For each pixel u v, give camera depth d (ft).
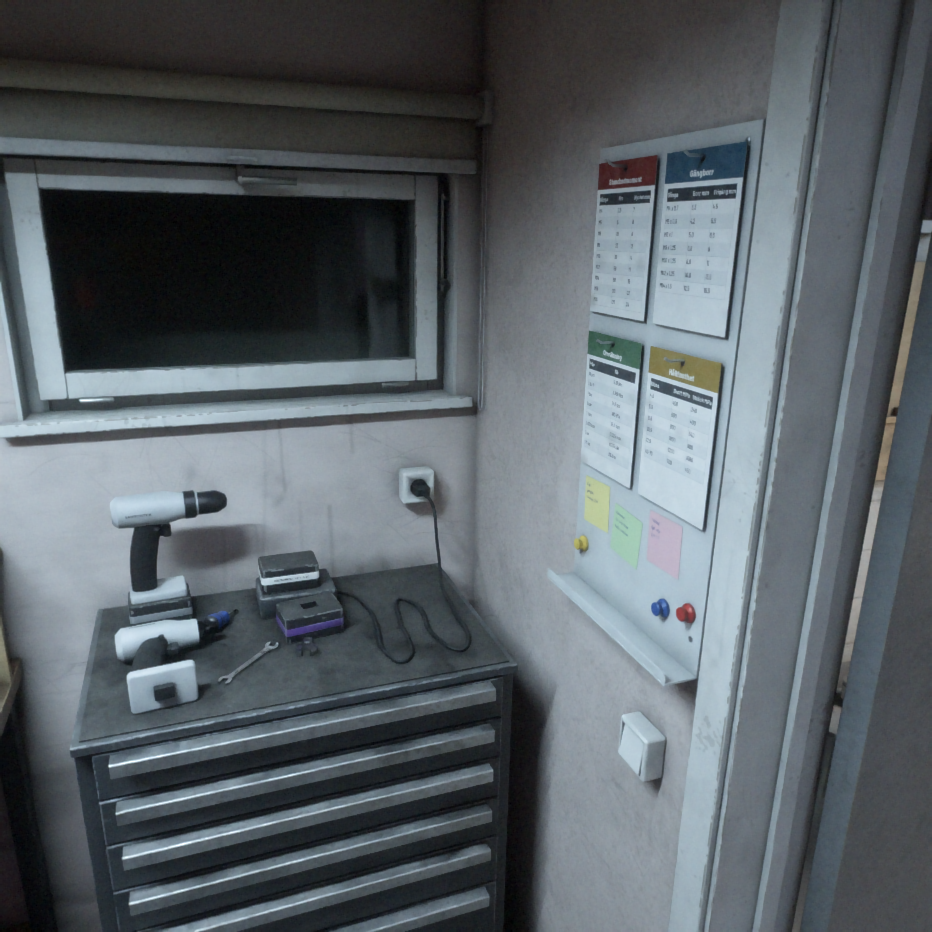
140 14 4.245
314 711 4.085
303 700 4.063
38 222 4.451
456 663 4.417
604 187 3.592
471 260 5.302
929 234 8.351
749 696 3.078
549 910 5.169
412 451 5.559
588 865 4.537
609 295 3.635
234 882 4.099
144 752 3.766
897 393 8.666
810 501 2.886
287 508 5.355
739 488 2.906
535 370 4.620
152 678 3.887
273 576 4.865
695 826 3.381
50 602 4.982
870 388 2.827
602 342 3.615
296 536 5.438
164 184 4.618
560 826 4.872
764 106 2.668
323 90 4.503
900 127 2.491
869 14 2.377
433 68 4.856
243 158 4.467
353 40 4.651
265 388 5.174
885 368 2.824
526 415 4.803
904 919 3.843
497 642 4.669
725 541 3.012
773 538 2.874
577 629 4.397
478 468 5.710
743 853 3.354
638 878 3.987
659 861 3.775
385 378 5.443
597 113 3.701
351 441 5.377
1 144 4.123
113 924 4.082
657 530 3.464
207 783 3.960
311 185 4.906
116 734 3.756
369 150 4.807
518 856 5.640
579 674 4.424
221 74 4.462
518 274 4.729
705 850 3.325
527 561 4.994
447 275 5.419
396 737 4.324
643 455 3.481
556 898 5.037
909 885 3.761
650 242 3.287
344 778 4.254
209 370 5.014
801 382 2.705
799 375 2.692
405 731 4.306
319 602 4.750
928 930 4.028
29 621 4.971
